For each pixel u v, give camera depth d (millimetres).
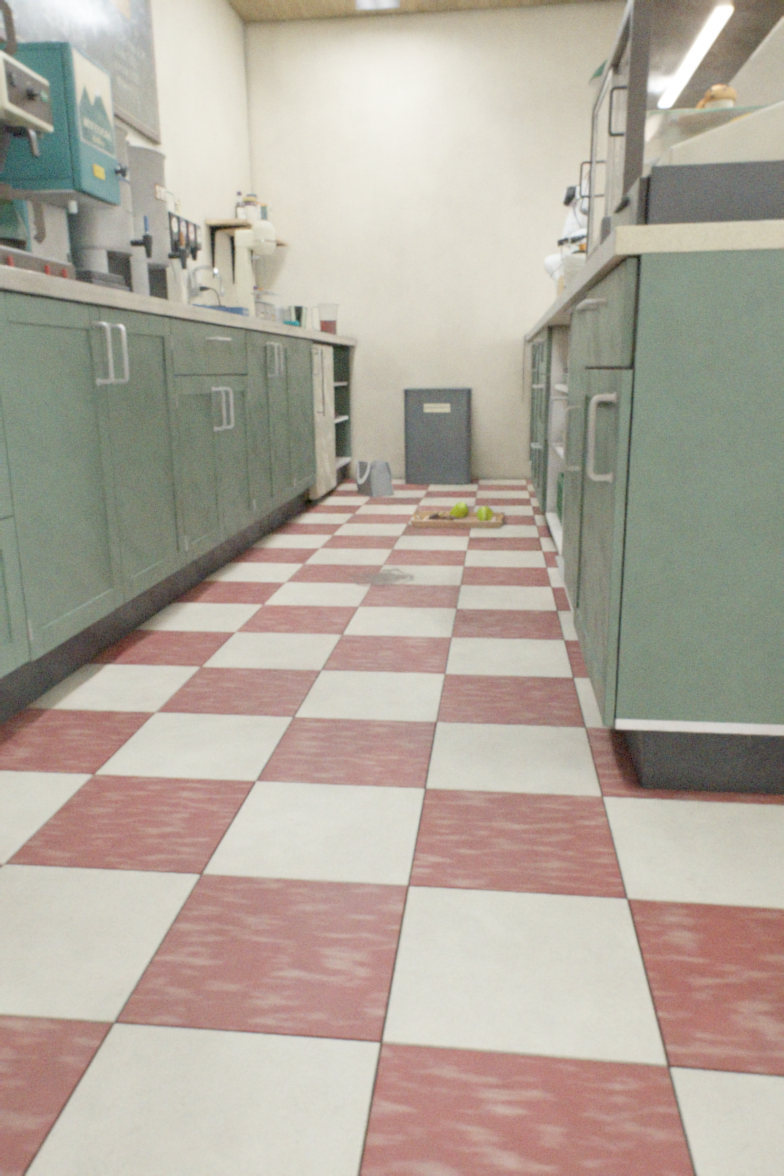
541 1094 909
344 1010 1029
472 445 5890
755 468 1408
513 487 5521
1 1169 834
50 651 2071
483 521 4112
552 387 3608
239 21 5368
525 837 1401
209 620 2640
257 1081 929
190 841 1400
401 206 5588
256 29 5447
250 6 5206
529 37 5285
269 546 3745
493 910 1214
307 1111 891
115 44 3611
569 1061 951
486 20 5290
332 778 1609
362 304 5757
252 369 3489
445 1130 868
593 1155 840
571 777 1604
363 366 5850
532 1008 1029
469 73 5367
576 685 2067
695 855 1346
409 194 5566
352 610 2733
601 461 1694
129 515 2344
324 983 1074
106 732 1827
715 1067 943
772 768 1524
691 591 1466
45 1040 991
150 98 3971
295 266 5749
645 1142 853
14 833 1433
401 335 5774
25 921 1204
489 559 3445
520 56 5314
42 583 1902
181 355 2688
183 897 1252
